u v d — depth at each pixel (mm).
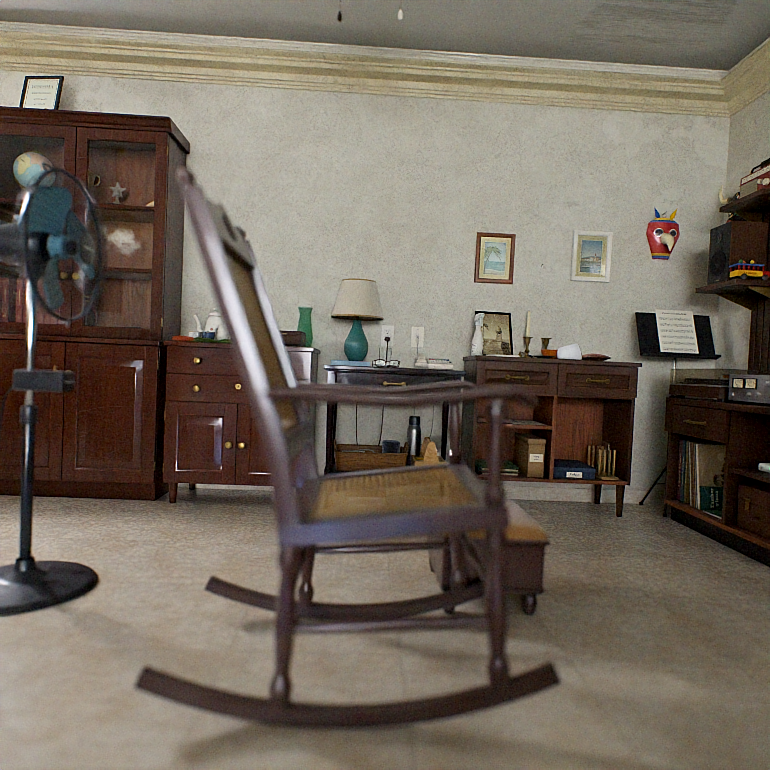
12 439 2823
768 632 1659
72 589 1691
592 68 3192
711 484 2790
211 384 2790
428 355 3253
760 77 2955
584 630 1618
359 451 3091
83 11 2919
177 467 2801
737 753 1108
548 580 2002
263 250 3197
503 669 1127
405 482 1593
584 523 2812
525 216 3250
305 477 1582
